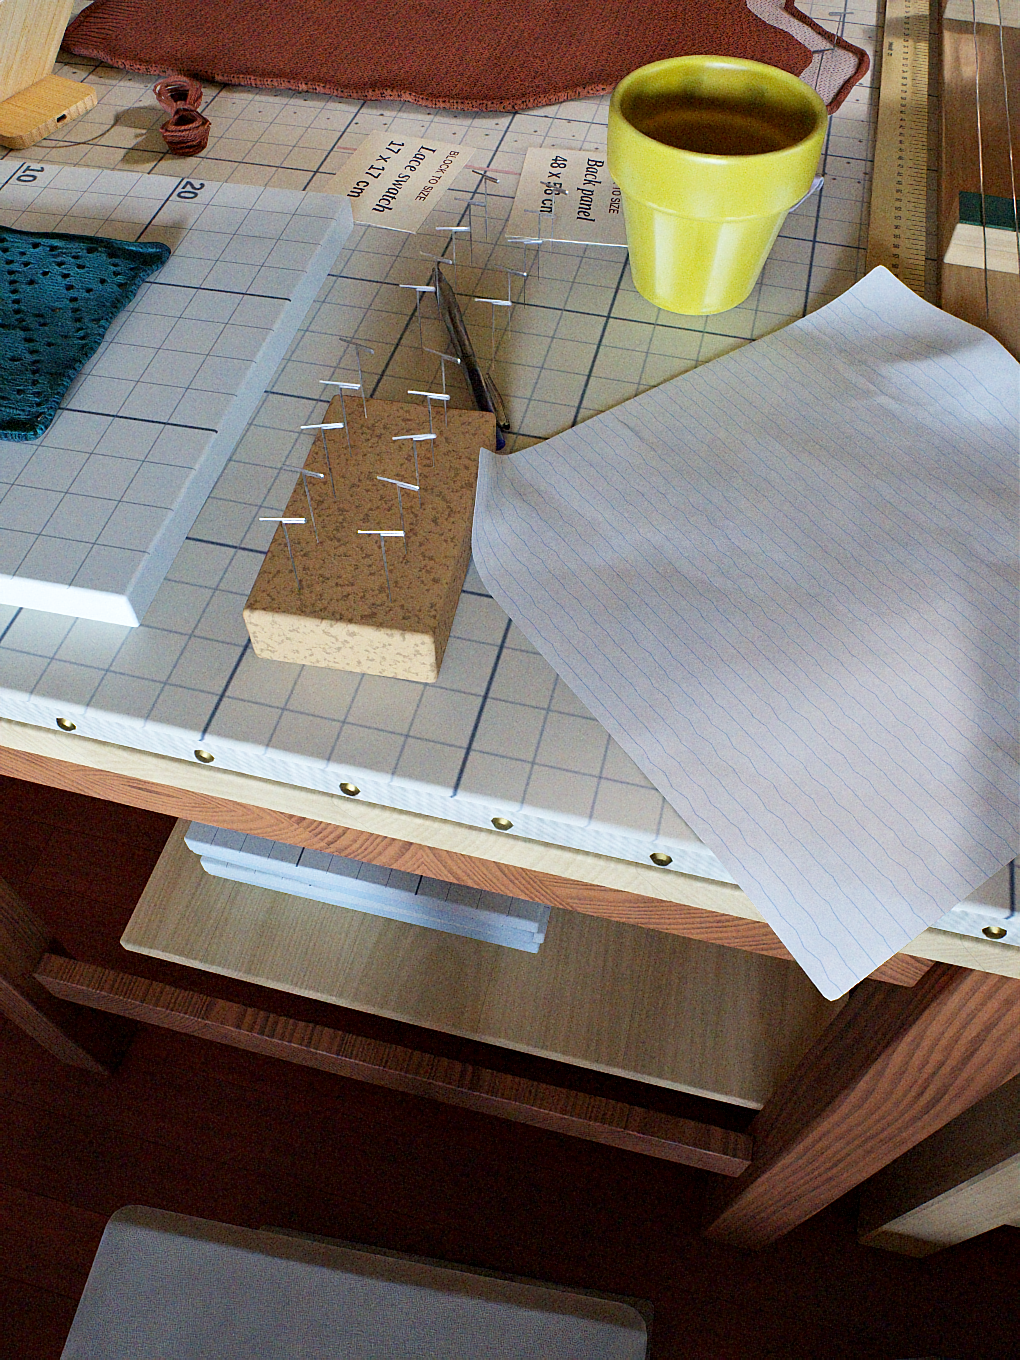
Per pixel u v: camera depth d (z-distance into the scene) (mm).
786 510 473
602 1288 992
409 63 708
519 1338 463
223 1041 920
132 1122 1077
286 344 535
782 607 440
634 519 469
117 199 585
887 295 551
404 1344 462
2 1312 975
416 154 649
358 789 403
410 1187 1044
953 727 406
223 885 931
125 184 594
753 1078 837
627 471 486
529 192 624
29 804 1291
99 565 427
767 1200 823
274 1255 483
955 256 560
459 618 437
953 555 458
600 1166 1056
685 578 449
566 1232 1020
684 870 391
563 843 397
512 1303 472
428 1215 1029
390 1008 869
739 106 536
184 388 490
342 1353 460
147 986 896
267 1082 1102
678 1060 845
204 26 745
